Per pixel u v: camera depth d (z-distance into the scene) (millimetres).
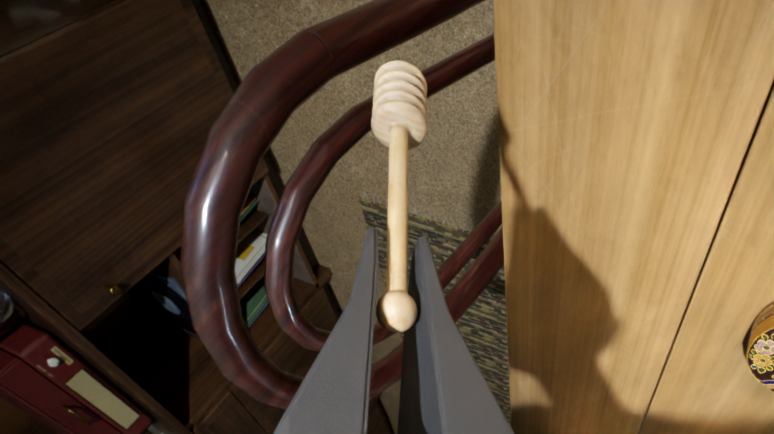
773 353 311
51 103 1005
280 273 396
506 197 344
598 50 249
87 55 1033
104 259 1189
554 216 339
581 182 310
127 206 1198
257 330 1807
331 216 1722
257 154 337
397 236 162
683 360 391
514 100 288
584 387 477
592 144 288
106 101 1089
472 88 1138
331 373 129
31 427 1597
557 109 281
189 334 1788
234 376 397
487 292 1664
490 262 656
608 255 344
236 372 395
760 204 273
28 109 975
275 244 386
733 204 279
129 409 1423
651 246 323
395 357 577
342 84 1284
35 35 976
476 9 1005
